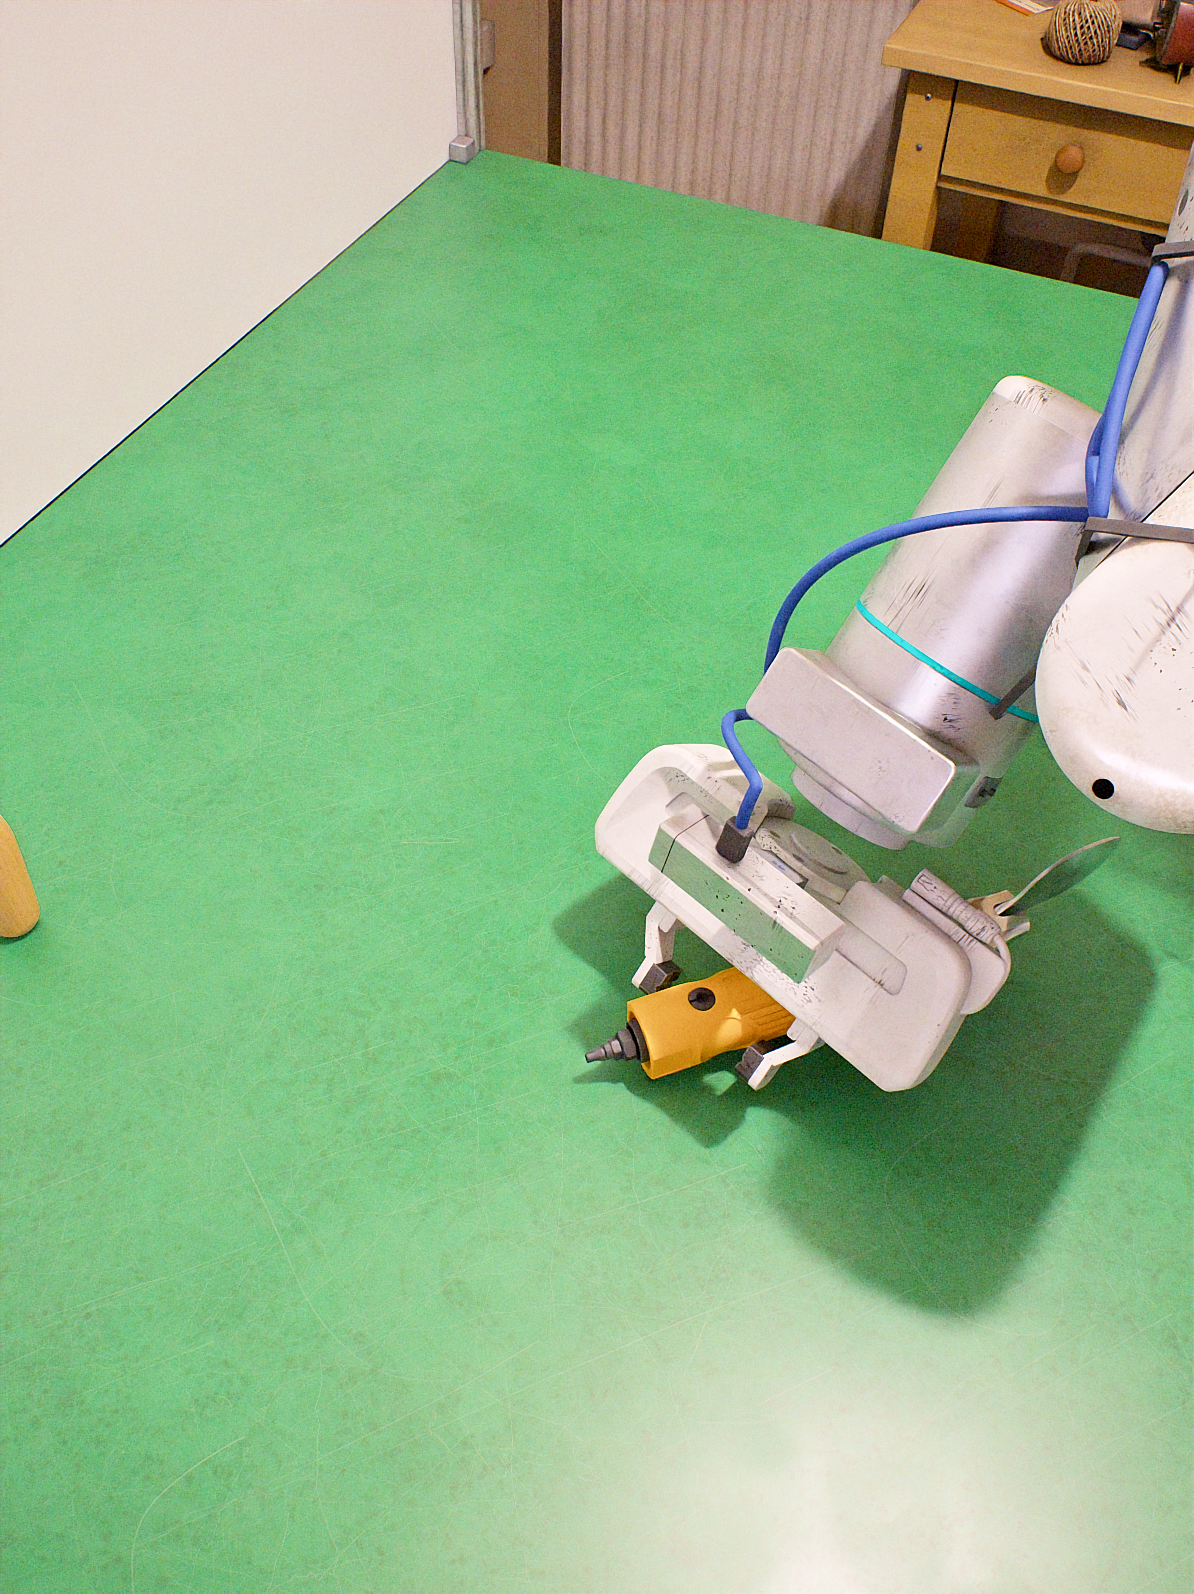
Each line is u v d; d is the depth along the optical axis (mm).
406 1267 679
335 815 862
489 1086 743
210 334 1163
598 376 1181
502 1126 729
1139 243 2415
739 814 635
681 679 947
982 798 673
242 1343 653
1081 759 499
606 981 788
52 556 1012
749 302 1264
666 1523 608
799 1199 707
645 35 2415
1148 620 485
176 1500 609
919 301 1273
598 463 1102
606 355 1202
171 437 1109
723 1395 644
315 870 834
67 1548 595
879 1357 657
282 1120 727
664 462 1105
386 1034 762
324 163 1233
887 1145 727
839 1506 614
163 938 799
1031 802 884
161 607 980
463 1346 655
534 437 1122
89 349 1038
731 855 649
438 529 1044
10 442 995
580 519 1056
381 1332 658
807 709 642
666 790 729
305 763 889
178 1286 670
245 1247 683
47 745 893
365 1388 641
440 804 870
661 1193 707
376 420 1131
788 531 1053
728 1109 738
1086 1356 660
